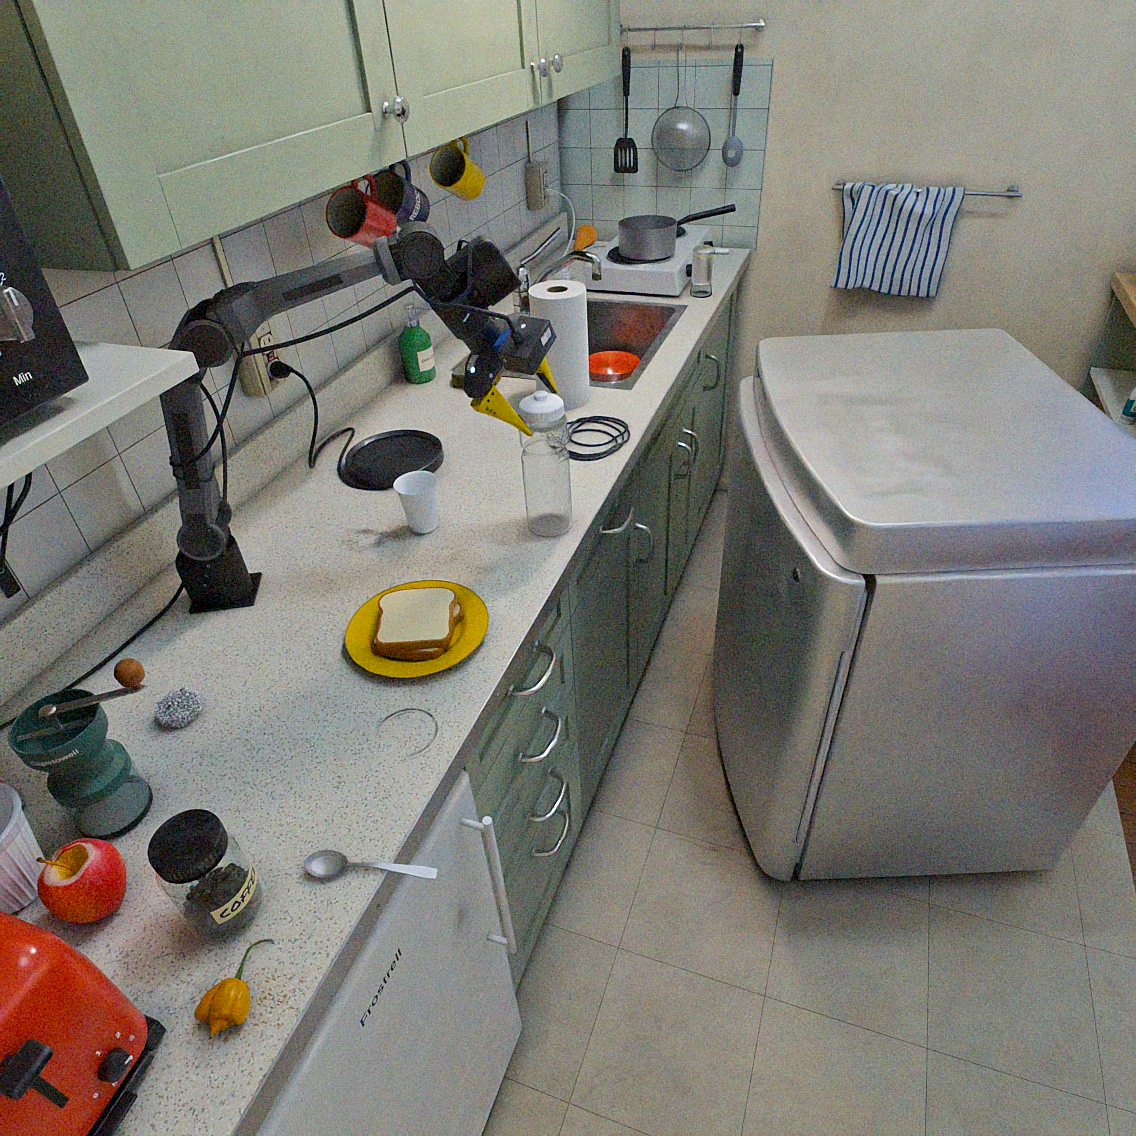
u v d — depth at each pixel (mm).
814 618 1218
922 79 1989
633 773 1948
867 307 2381
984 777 1430
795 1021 1466
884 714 1319
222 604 1123
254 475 1360
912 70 1985
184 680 1008
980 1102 1338
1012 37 1871
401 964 864
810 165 2203
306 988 687
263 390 1312
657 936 1615
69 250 735
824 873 1636
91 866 714
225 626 1090
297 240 1382
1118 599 1157
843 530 1134
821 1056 1415
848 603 1164
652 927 1631
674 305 2010
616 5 1788
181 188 761
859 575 1151
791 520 1272
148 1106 615
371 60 999
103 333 1052
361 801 844
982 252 2179
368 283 1606
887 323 2388
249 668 1020
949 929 1588
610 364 2090
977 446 1251
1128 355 2165
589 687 1592
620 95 2267
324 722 938
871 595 1164
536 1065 1431
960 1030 1434
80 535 1076
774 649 1402
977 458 1221
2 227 546
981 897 1638
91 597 1088
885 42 1969
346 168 993
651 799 1884
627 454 1413
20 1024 512
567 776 1521
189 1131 600
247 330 893
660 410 1575
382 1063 862
